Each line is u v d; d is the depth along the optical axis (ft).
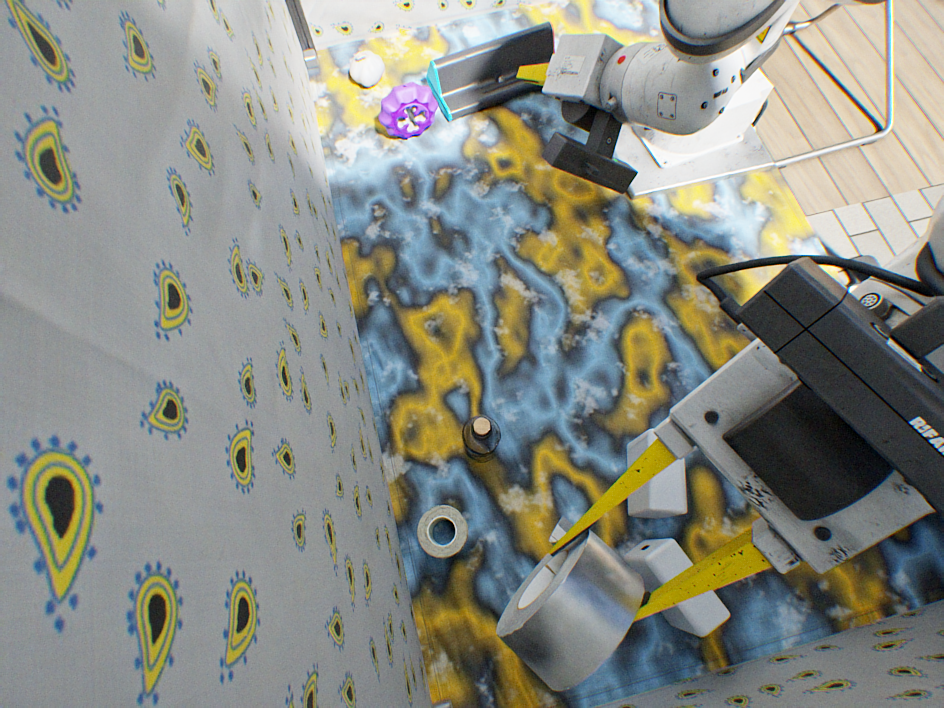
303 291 1.211
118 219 0.475
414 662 1.461
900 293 0.691
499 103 2.388
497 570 1.713
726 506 1.755
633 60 1.602
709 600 1.416
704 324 1.987
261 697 0.522
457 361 1.972
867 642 1.460
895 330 0.529
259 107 1.211
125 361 0.433
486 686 1.598
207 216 0.706
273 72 1.522
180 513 0.460
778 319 0.567
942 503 0.505
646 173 2.184
